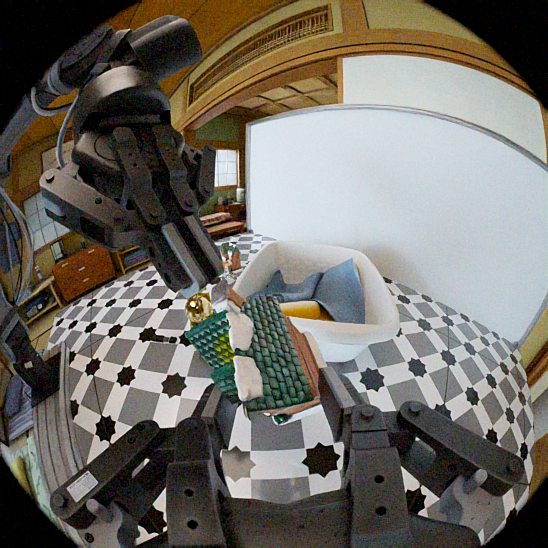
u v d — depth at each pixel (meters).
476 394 0.214
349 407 0.060
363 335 0.215
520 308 0.255
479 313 0.401
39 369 0.122
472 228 0.343
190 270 0.081
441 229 0.426
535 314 0.196
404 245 0.543
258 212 0.952
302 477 0.167
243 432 0.223
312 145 0.589
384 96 0.370
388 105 0.318
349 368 0.325
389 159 0.441
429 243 0.475
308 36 0.301
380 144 0.431
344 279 0.409
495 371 0.239
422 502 0.088
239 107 2.271
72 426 0.125
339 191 0.621
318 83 1.406
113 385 0.240
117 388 0.238
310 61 0.410
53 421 0.090
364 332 0.214
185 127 1.316
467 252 0.384
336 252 0.467
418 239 0.499
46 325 1.103
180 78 0.953
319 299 0.434
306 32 0.299
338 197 0.635
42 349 0.762
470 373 0.263
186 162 0.101
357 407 0.058
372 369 0.319
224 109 1.038
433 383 0.270
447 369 0.290
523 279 0.230
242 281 0.311
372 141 0.443
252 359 0.074
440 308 0.483
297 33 0.323
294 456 0.195
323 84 1.415
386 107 0.326
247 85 0.676
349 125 0.457
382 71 0.289
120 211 0.054
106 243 0.062
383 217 0.555
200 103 1.011
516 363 0.224
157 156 0.071
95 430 0.150
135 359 0.304
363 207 0.589
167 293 0.514
